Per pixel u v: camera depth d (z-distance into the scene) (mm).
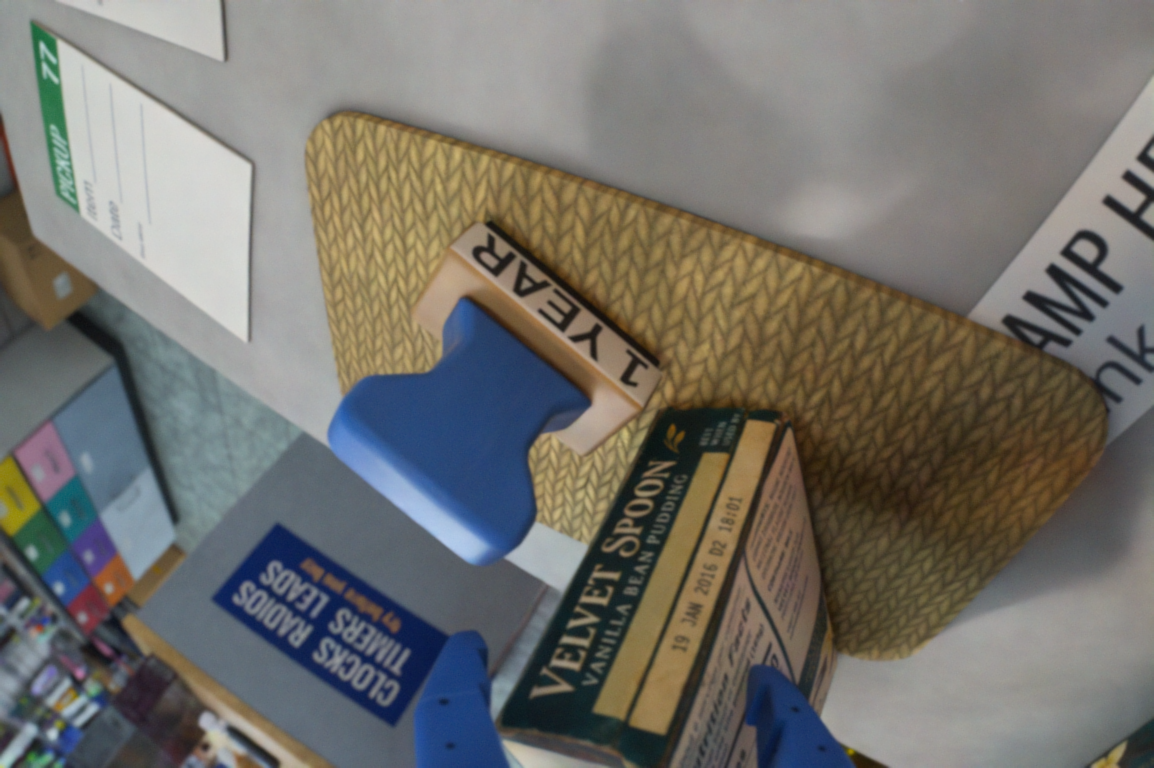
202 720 1224
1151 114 94
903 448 155
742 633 139
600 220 155
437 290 164
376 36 154
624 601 132
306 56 166
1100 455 132
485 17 140
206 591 1196
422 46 151
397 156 169
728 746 132
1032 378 130
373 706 1157
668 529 143
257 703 1102
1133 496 137
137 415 2953
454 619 1300
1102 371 124
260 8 162
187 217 229
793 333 151
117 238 262
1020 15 96
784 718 115
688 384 173
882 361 145
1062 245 115
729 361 163
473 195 166
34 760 3490
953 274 129
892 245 132
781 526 156
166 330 292
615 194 150
